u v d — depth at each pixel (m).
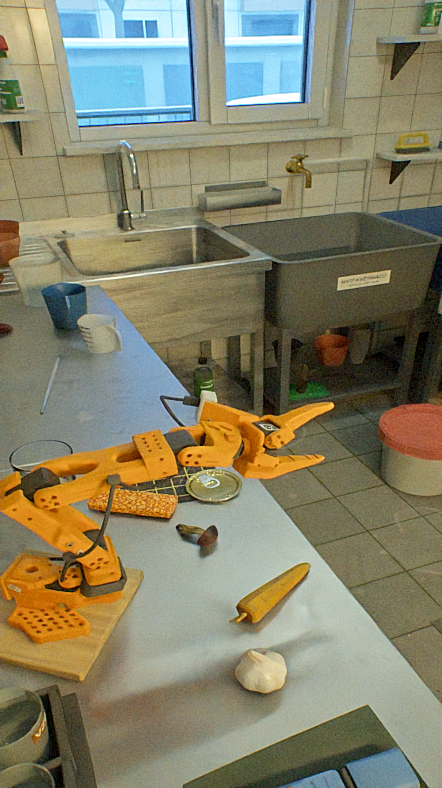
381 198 2.691
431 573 1.873
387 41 2.249
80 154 2.129
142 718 0.628
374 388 2.589
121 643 0.707
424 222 2.790
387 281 2.256
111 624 0.715
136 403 1.183
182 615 0.740
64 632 0.686
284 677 0.645
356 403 2.766
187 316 2.011
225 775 0.577
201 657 0.689
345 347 2.592
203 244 2.384
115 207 2.312
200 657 0.689
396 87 2.429
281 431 0.642
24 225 2.221
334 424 2.614
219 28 2.122
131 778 0.580
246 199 2.379
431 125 2.575
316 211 2.616
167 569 0.805
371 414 2.681
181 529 0.856
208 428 0.652
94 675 0.671
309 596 0.762
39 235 2.259
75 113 2.172
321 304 2.216
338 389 2.586
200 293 1.979
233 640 0.708
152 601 0.759
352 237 2.698
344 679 0.663
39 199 2.203
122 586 0.698
